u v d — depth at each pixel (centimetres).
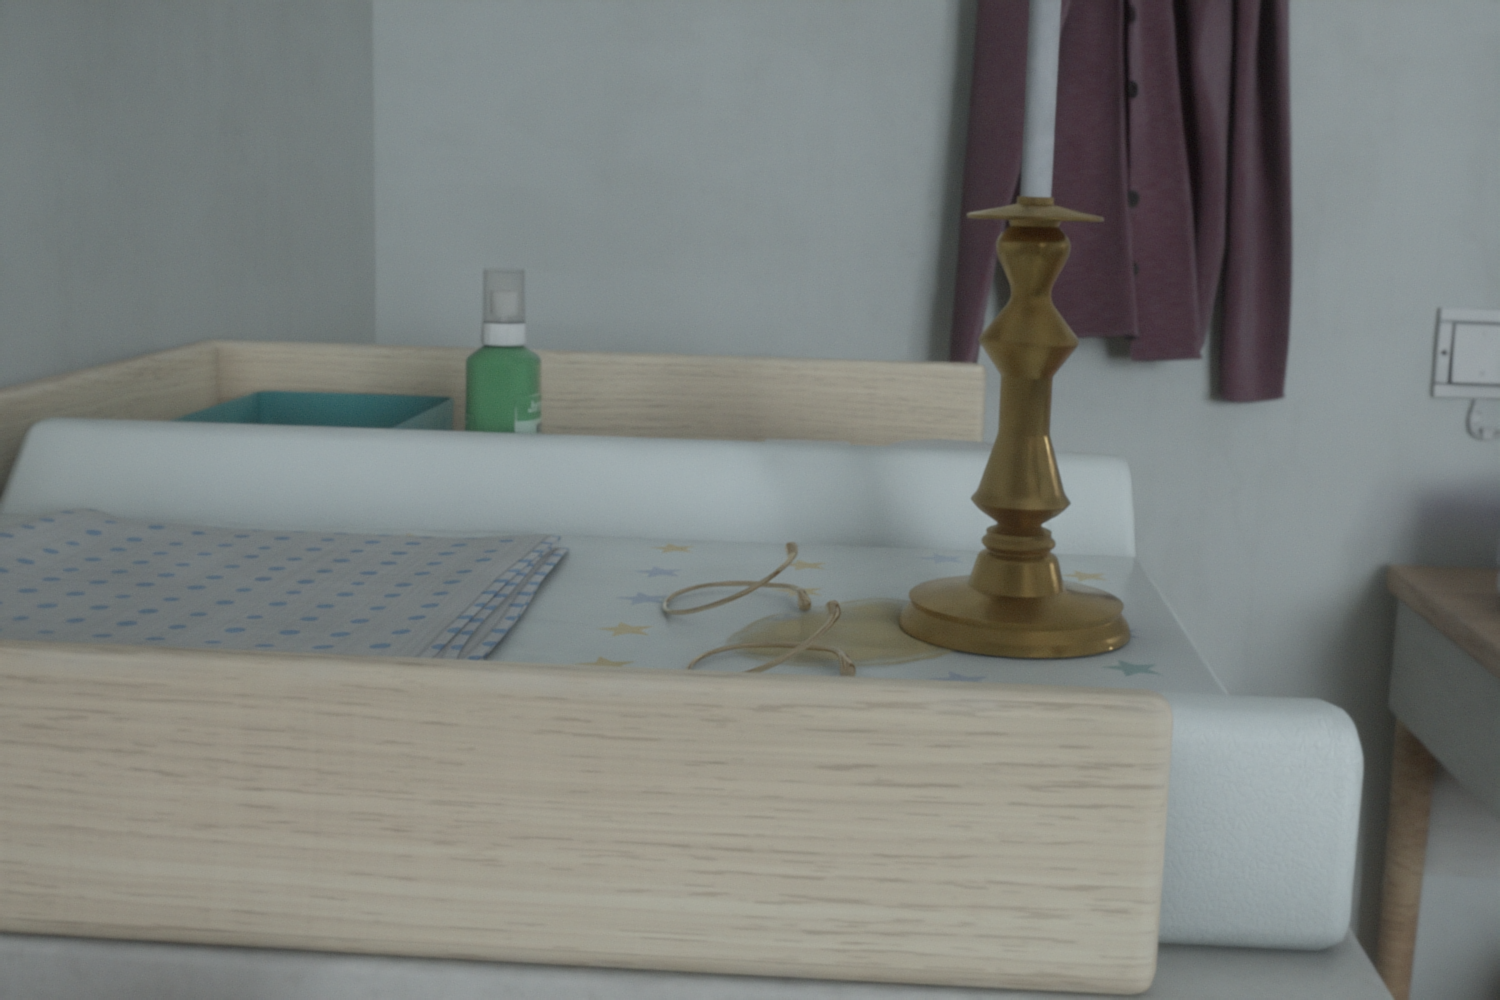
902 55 166.5
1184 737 44.9
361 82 166.4
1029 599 67.2
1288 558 171.9
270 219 143.0
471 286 173.1
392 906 43.7
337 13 158.3
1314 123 164.9
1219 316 168.5
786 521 86.0
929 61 166.4
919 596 68.8
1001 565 67.7
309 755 43.1
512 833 43.1
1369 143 164.8
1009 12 155.2
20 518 86.5
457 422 121.7
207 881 43.9
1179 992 43.4
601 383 120.5
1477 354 166.3
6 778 43.8
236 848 43.7
